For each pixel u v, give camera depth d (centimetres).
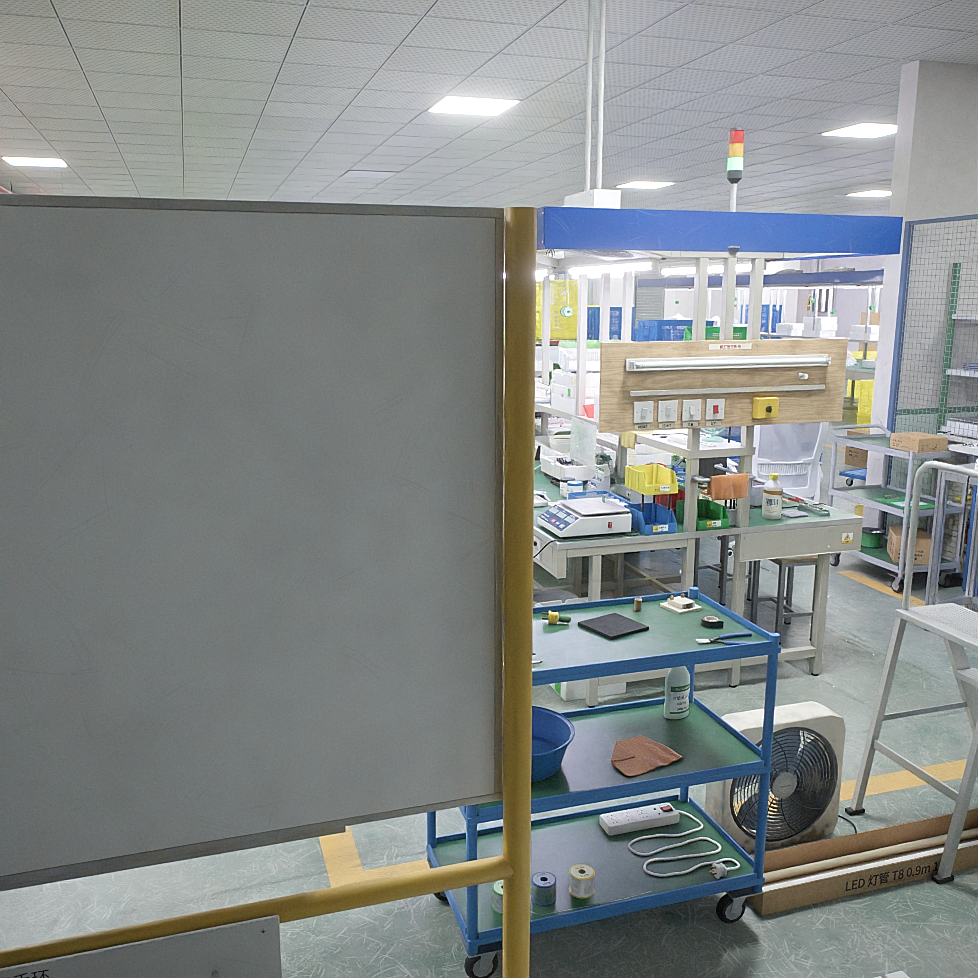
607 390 369.2
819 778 297.3
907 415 617.6
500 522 117.6
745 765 246.8
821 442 607.7
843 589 559.8
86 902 271.4
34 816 107.3
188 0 451.6
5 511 99.9
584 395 498.6
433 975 242.1
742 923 262.0
